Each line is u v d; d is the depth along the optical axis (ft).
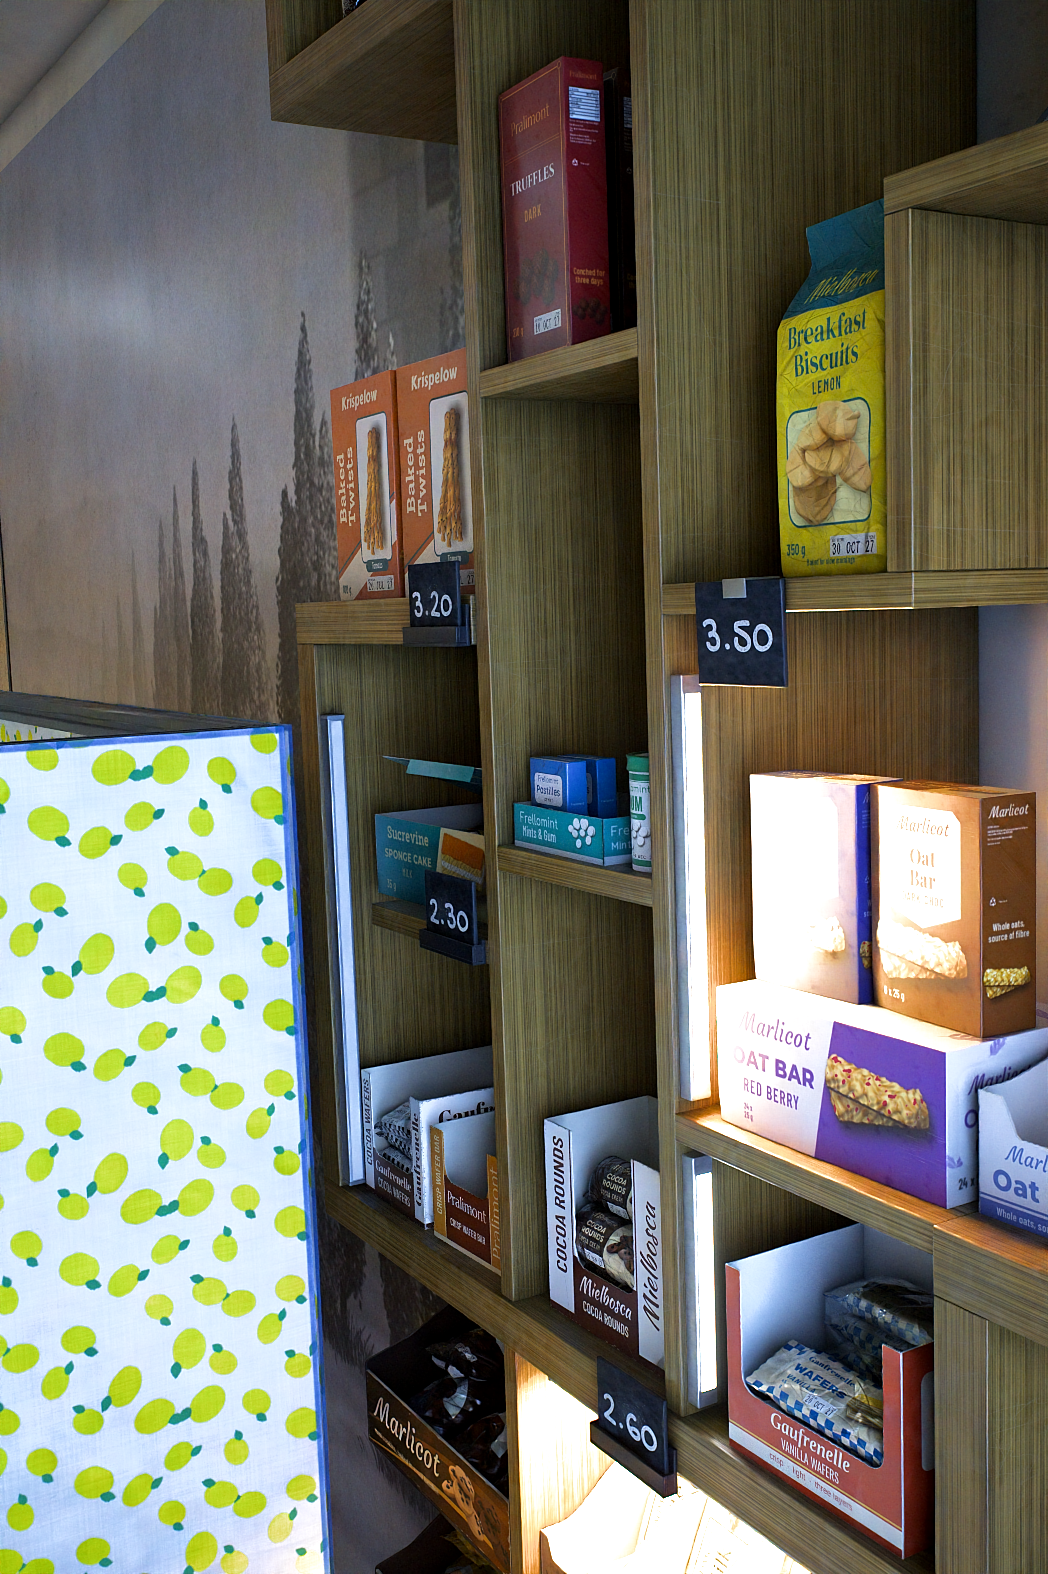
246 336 7.927
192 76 8.242
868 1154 3.184
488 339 4.115
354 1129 5.261
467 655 5.405
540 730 4.285
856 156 3.703
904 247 2.816
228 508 8.333
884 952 3.289
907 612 3.893
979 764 4.067
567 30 4.163
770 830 3.512
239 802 4.083
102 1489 4.053
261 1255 4.208
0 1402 3.906
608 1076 4.485
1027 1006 3.112
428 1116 4.890
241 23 7.647
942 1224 2.950
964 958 3.083
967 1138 3.034
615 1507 4.601
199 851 4.041
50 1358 3.961
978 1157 2.987
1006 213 2.870
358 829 5.248
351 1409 7.965
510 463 4.176
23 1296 3.913
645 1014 4.534
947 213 2.843
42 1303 3.940
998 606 3.969
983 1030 3.063
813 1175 3.246
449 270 6.151
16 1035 3.858
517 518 4.199
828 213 3.675
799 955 3.472
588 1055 4.445
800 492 3.240
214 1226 4.146
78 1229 3.974
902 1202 3.064
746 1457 3.546
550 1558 4.443
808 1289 3.685
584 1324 4.205
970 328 2.892
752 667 3.254
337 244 6.965
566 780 4.055
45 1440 3.970
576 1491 4.540
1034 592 3.028
